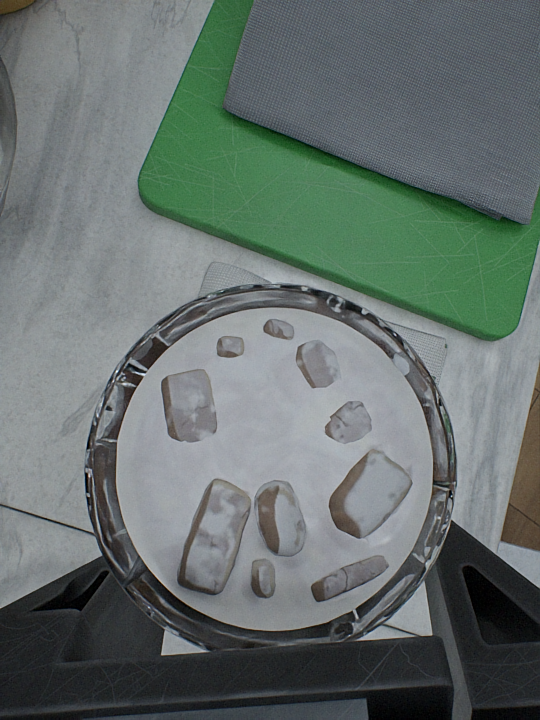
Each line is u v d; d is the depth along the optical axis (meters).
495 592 0.122
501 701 0.103
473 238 0.371
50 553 0.307
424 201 0.370
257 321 0.135
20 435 0.315
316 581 0.127
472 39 0.344
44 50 0.356
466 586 0.122
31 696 0.086
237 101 0.349
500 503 0.355
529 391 0.372
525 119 0.354
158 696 0.084
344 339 0.134
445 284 0.362
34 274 0.331
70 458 0.317
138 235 0.346
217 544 0.125
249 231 0.346
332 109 0.354
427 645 0.086
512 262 0.373
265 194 0.352
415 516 0.128
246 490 0.130
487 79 0.349
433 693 0.083
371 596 0.125
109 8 0.369
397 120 0.359
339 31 0.342
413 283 0.358
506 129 0.355
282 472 0.131
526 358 0.376
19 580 0.302
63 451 0.317
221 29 0.367
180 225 0.352
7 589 0.300
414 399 0.130
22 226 0.335
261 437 0.132
